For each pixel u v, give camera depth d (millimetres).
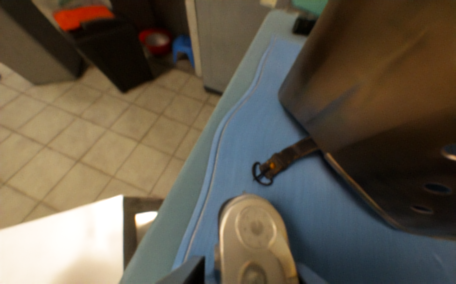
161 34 1425
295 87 129
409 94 60
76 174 892
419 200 75
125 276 100
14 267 224
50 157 923
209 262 103
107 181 891
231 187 128
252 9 655
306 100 114
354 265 112
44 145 954
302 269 63
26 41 913
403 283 109
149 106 1172
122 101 1170
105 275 230
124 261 241
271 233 57
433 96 54
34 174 870
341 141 95
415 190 73
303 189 135
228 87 192
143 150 1001
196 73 1340
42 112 1061
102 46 893
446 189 147
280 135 160
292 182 137
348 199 134
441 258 118
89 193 852
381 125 72
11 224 753
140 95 1214
